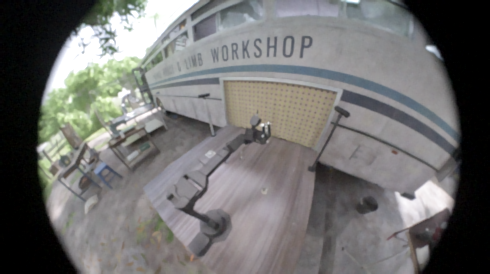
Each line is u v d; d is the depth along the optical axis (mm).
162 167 1783
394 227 706
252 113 1251
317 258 761
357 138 882
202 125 3100
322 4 883
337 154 1114
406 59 264
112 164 1763
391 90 478
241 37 916
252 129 517
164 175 823
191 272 680
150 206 1177
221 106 1723
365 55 479
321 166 1768
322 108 820
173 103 2728
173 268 673
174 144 2366
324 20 488
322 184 1480
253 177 827
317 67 765
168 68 1937
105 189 1221
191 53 1376
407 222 647
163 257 736
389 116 583
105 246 554
